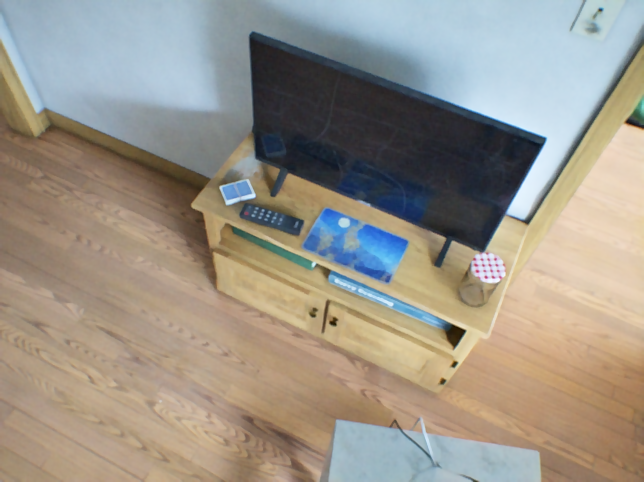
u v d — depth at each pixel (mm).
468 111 1244
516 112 1438
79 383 1917
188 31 1746
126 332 2029
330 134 1481
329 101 1394
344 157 1525
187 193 2394
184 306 2099
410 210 1567
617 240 2384
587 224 2423
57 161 2452
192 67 1862
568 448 1888
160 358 1982
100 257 2196
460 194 1433
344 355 2027
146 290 2128
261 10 1558
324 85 1362
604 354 2087
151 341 2015
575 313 2176
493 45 1329
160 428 1849
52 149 2488
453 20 1327
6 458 1772
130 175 2431
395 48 1456
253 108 1541
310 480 1786
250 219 1631
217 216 1648
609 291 2241
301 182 1732
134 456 1797
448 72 1439
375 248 1608
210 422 1869
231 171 1739
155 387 1924
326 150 1536
